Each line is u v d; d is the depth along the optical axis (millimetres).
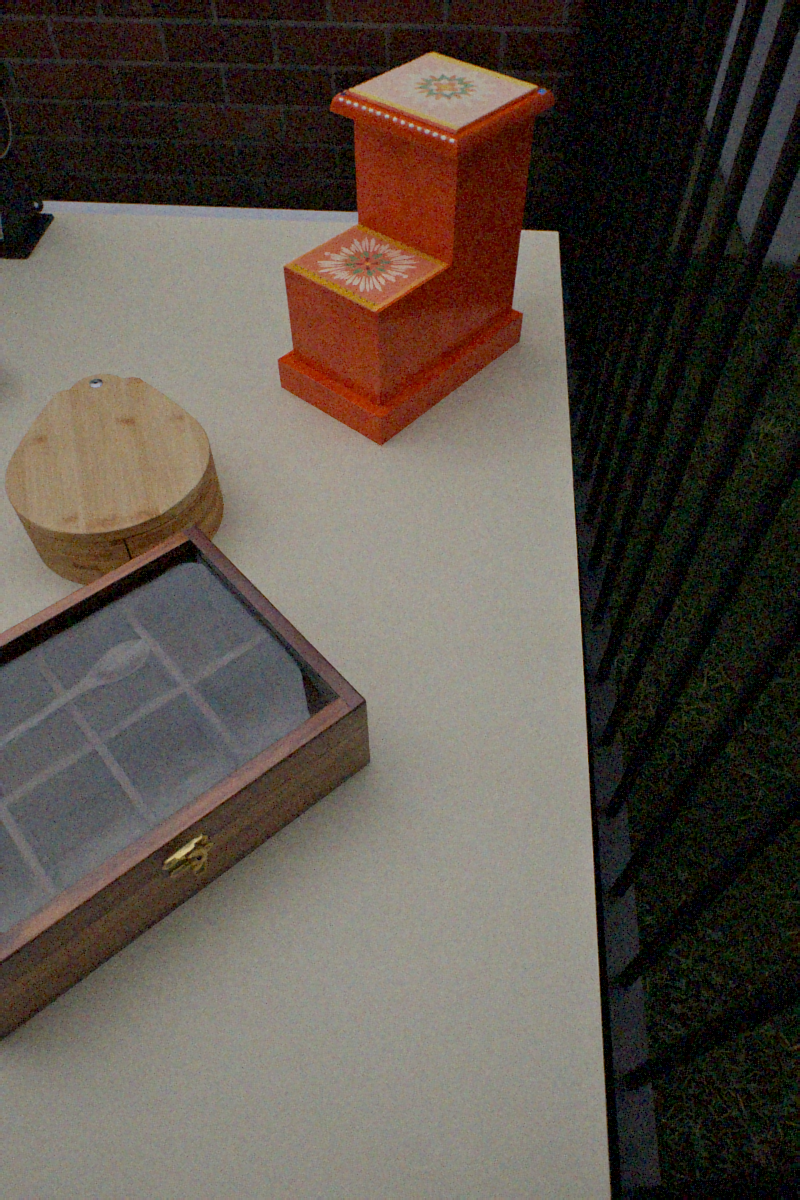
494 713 539
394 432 698
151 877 420
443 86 605
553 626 581
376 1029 427
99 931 420
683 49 911
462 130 565
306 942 453
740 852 610
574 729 532
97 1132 400
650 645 933
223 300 824
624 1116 868
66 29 1626
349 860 481
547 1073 414
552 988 438
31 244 883
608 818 1067
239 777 430
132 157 1817
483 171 611
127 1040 424
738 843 613
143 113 1741
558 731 531
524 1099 407
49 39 1642
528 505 651
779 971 1117
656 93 1038
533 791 506
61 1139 398
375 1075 414
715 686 1389
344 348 661
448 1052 420
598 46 1510
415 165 608
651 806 1259
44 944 391
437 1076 414
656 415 937
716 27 802
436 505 652
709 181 819
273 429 707
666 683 1381
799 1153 980
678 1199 697
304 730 446
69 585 605
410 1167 391
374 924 459
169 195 1881
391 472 674
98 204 948
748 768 1298
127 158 1820
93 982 441
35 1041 424
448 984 440
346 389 692
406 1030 427
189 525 596
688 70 923
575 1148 395
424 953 449
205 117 1738
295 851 484
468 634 577
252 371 755
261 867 479
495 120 578
